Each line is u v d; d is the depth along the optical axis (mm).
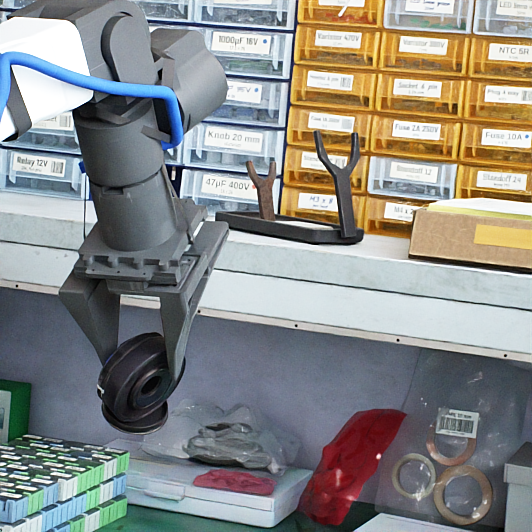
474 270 1405
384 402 1815
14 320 1981
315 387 1844
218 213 1587
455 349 1418
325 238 1498
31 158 1786
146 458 1809
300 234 1504
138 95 1046
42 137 1806
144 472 1746
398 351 1804
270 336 1859
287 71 1674
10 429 1930
